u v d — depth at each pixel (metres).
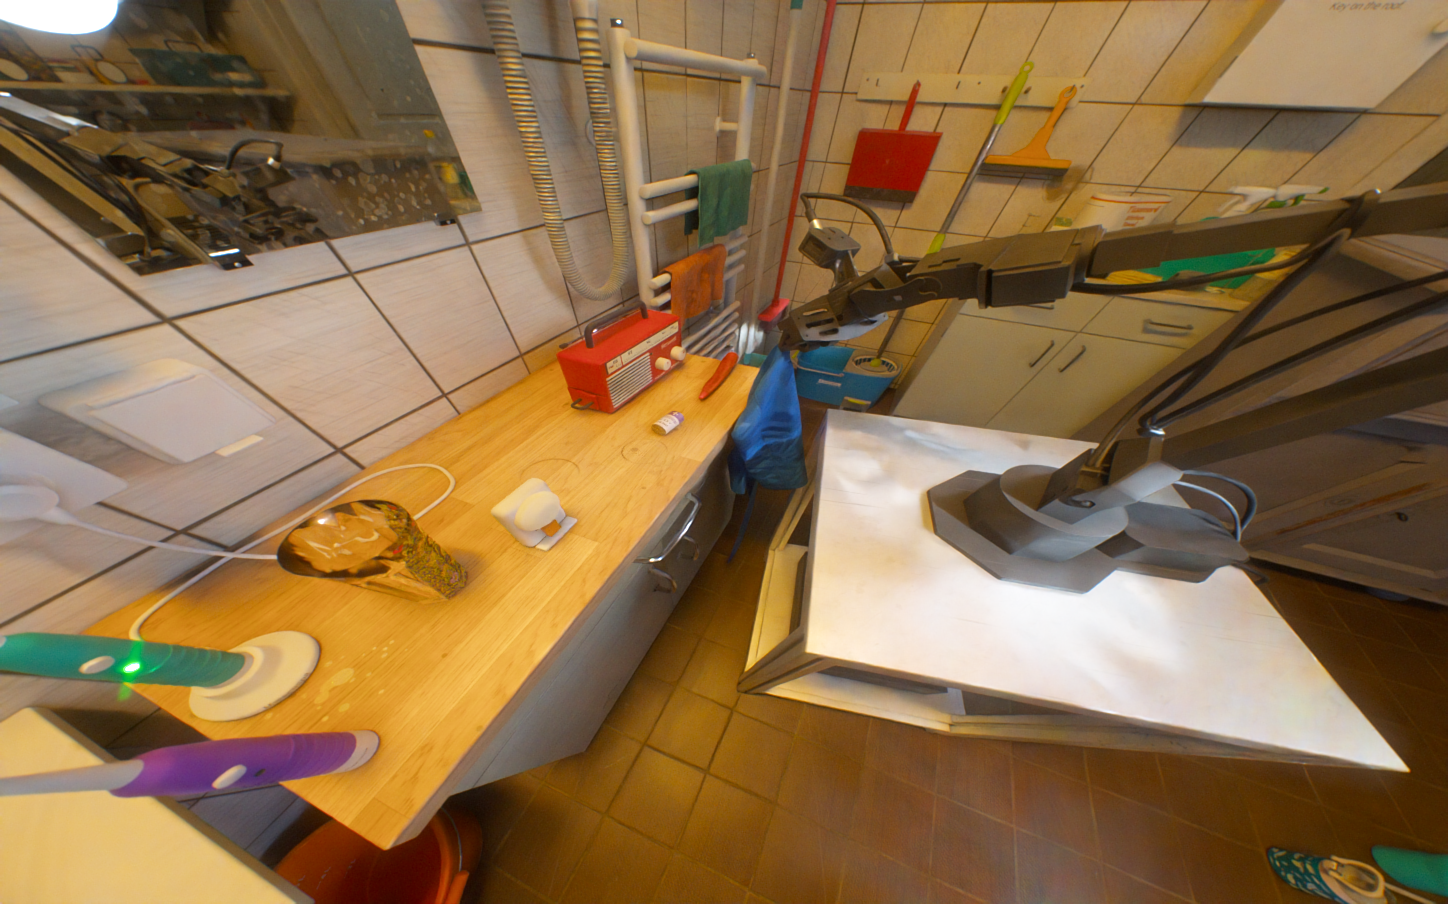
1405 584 1.176
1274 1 0.863
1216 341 1.085
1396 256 0.750
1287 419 0.279
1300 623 1.179
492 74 0.454
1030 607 0.416
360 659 0.343
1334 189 1.073
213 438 0.343
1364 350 0.757
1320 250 0.220
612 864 0.761
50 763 0.315
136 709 0.414
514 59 0.417
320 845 0.646
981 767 0.893
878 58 1.170
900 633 0.391
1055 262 0.269
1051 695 0.354
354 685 0.328
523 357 0.675
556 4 0.482
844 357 1.981
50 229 0.264
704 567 1.251
